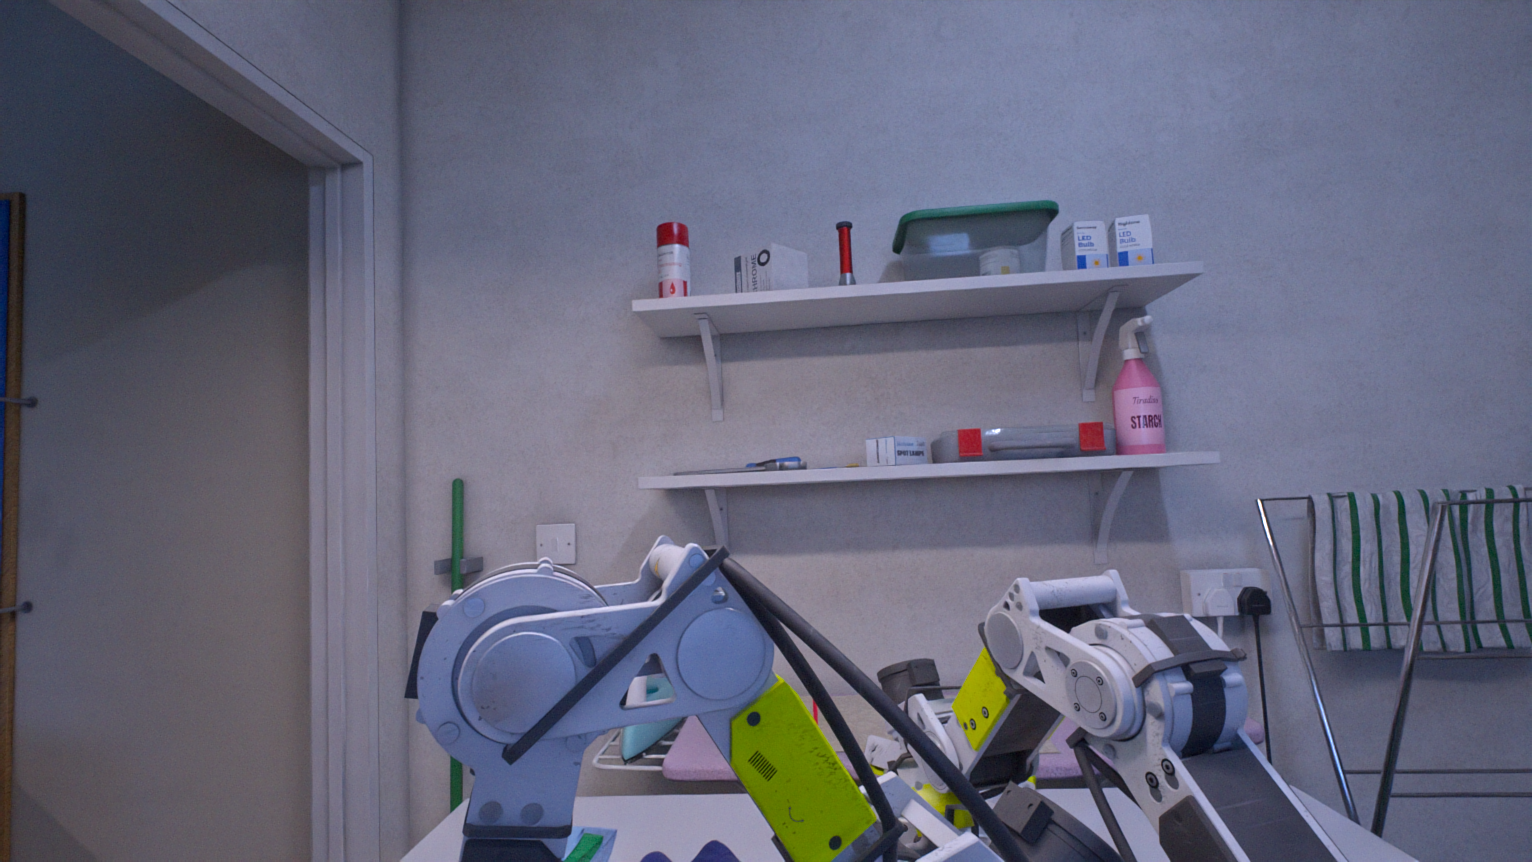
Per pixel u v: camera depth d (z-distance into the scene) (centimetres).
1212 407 136.2
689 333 144.2
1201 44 140.5
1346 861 31.8
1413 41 136.7
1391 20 137.3
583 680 25.5
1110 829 36.5
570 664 25.6
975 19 145.0
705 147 148.8
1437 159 135.0
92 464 157.8
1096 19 142.7
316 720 135.6
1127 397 124.0
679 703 26.9
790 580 141.8
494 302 151.2
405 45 156.7
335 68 134.3
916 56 145.7
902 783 37.2
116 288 159.8
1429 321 133.5
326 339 138.8
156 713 152.9
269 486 153.5
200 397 156.3
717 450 144.8
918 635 138.9
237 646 152.0
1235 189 138.2
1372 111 136.7
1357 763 130.2
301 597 151.3
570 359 148.8
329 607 135.5
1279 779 34.5
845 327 143.8
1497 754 128.1
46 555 157.5
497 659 24.9
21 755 155.3
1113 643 37.7
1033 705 47.3
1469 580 124.0
